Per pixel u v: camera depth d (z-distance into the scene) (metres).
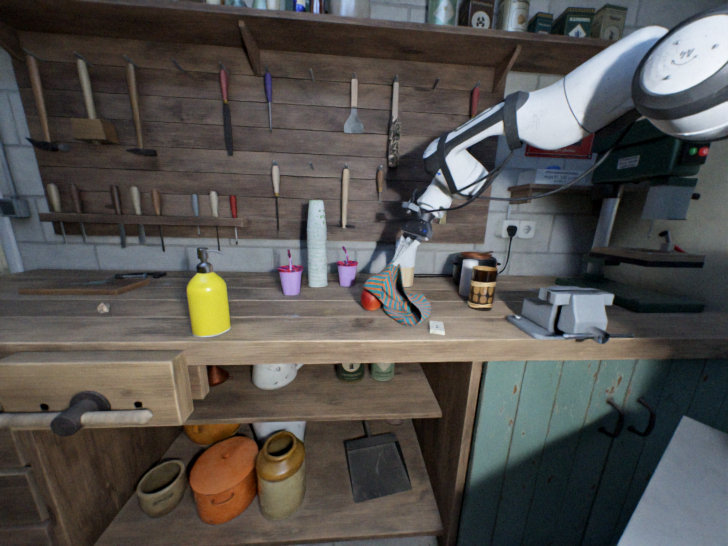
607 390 0.709
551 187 1.074
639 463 0.784
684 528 0.306
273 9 0.851
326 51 1.008
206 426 1.002
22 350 0.536
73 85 0.989
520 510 0.795
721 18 0.256
